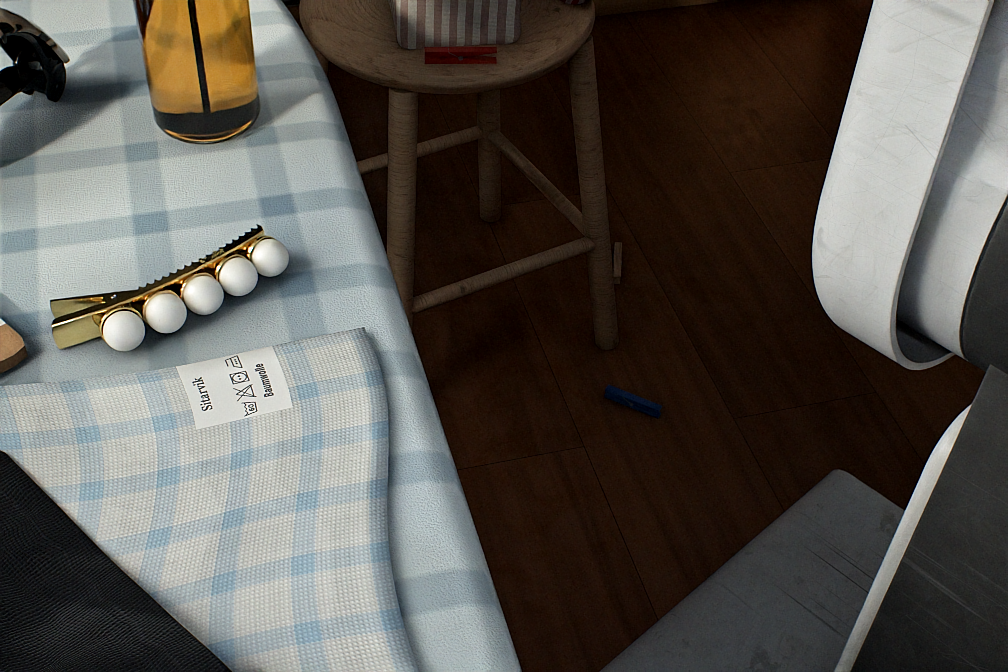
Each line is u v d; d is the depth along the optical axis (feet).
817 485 3.394
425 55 4.321
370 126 6.678
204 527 1.127
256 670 1.024
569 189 6.334
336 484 1.163
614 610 4.559
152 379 1.250
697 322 5.660
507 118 6.765
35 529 1.116
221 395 1.239
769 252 6.023
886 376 5.448
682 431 5.188
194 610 1.065
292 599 1.073
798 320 5.687
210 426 1.210
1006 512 1.356
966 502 1.388
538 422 5.203
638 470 5.033
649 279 5.860
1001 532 1.368
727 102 6.932
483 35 4.403
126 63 1.674
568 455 5.079
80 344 1.296
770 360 5.499
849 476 3.386
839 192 1.260
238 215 1.453
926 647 1.493
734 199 6.311
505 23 4.385
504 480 4.978
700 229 6.134
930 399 5.357
